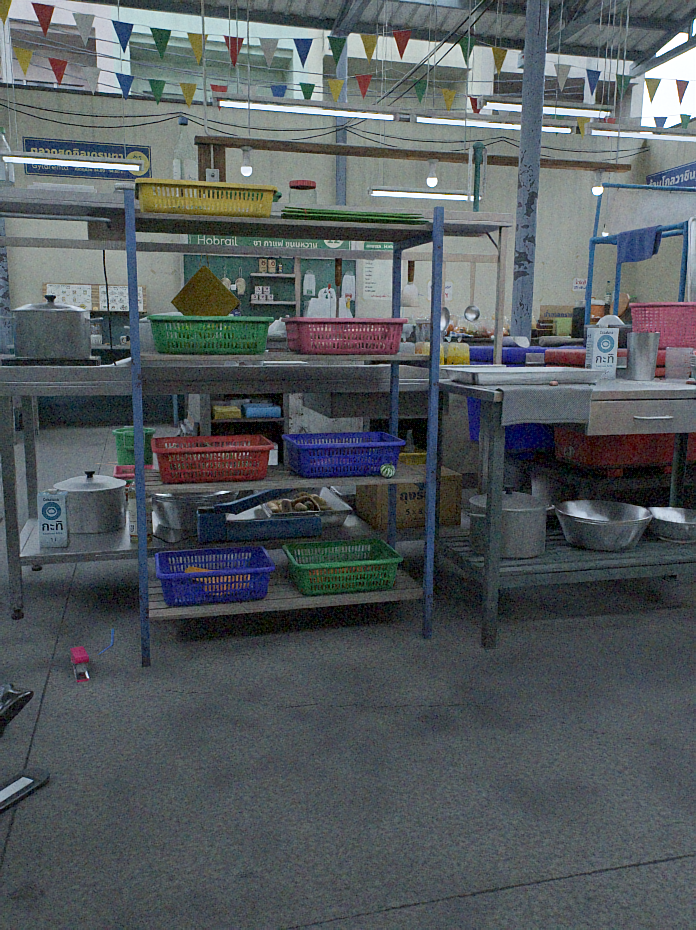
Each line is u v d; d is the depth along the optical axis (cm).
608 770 177.5
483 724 197.0
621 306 515.4
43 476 518.2
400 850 149.6
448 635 253.8
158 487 226.8
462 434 481.7
